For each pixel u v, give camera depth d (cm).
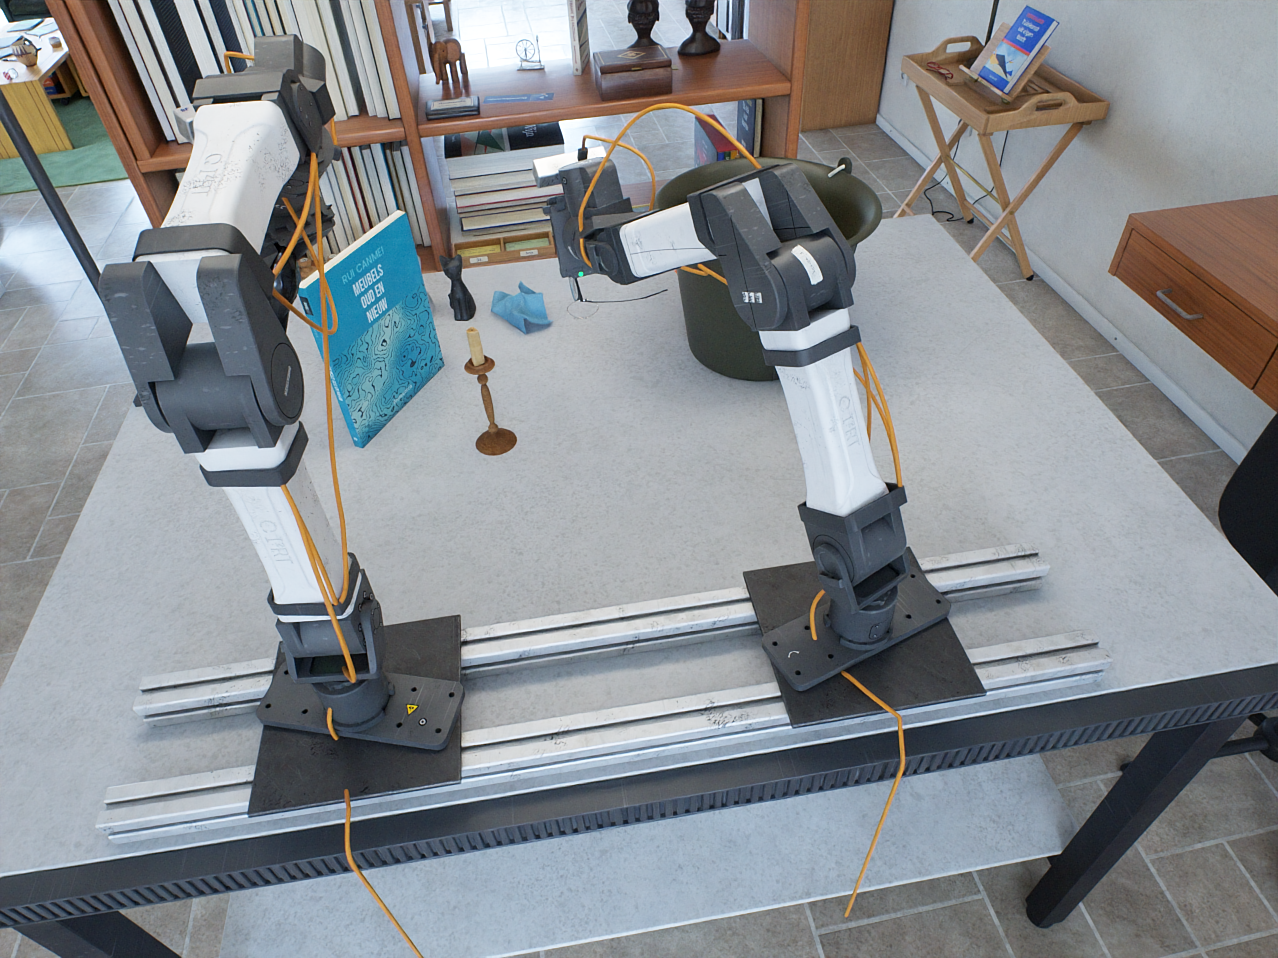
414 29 411.4
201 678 86.5
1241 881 151.5
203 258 52.6
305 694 82.6
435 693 82.0
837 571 77.3
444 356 134.1
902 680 81.6
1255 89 206.8
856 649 83.3
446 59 180.6
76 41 145.8
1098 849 124.0
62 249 362.9
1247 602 91.7
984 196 334.5
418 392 127.4
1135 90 246.4
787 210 70.5
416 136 167.7
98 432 266.2
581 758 80.5
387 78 164.4
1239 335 153.0
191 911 157.1
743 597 90.9
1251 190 212.9
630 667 89.7
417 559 102.5
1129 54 246.3
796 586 90.8
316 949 129.4
